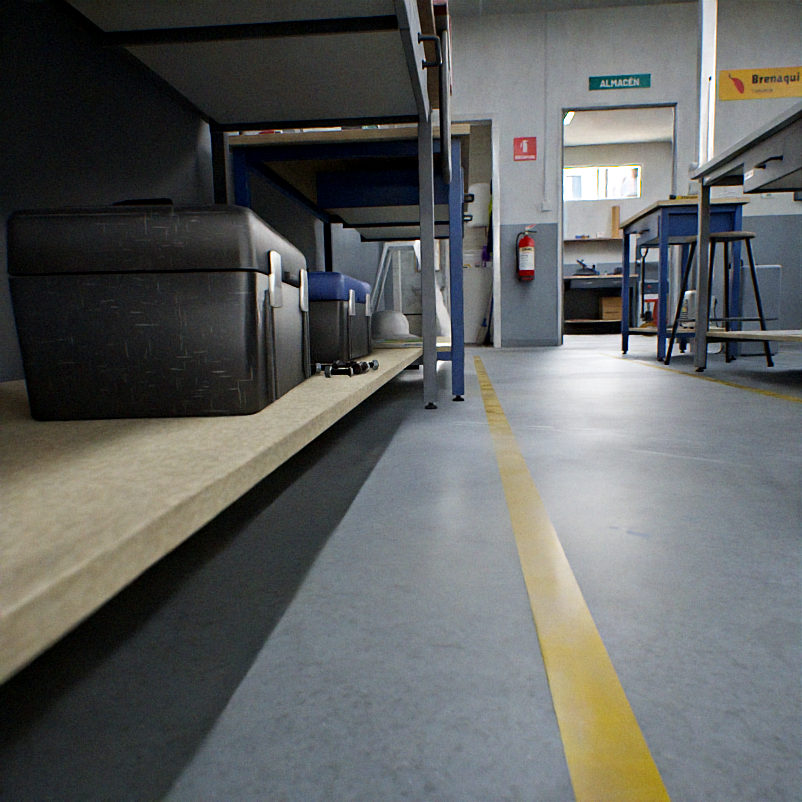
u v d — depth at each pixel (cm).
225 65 120.6
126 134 155.9
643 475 110.5
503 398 224.5
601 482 106.5
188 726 44.0
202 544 80.9
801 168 212.5
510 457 127.4
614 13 606.9
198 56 116.3
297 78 127.8
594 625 56.9
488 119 625.2
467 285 759.8
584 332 1122.2
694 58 606.6
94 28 108.0
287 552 77.3
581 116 931.4
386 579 68.4
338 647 54.2
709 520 85.4
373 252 580.0
